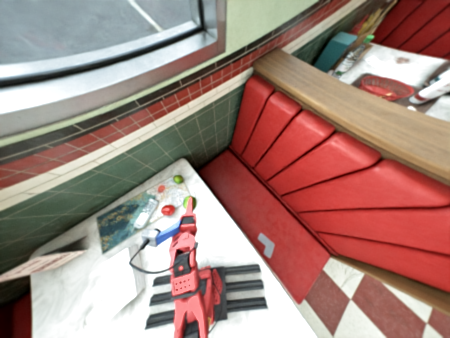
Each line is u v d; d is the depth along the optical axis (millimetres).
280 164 679
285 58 532
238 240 536
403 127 386
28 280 669
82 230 555
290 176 672
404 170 377
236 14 365
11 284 618
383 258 548
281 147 606
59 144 318
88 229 556
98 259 515
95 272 501
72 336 448
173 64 346
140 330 444
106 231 548
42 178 355
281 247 777
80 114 305
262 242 785
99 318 458
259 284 467
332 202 562
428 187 360
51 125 291
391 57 1024
